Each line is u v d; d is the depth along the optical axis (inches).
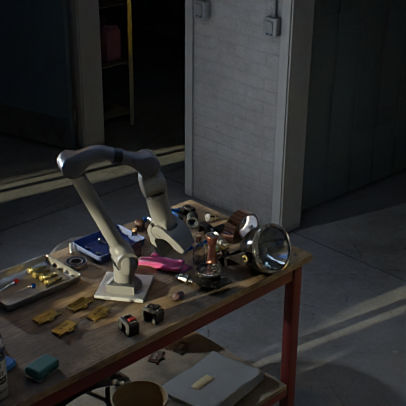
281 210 192.24
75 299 109.10
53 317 104.88
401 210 206.56
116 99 275.72
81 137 237.82
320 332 160.69
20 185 216.96
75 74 231.55
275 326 162.22
